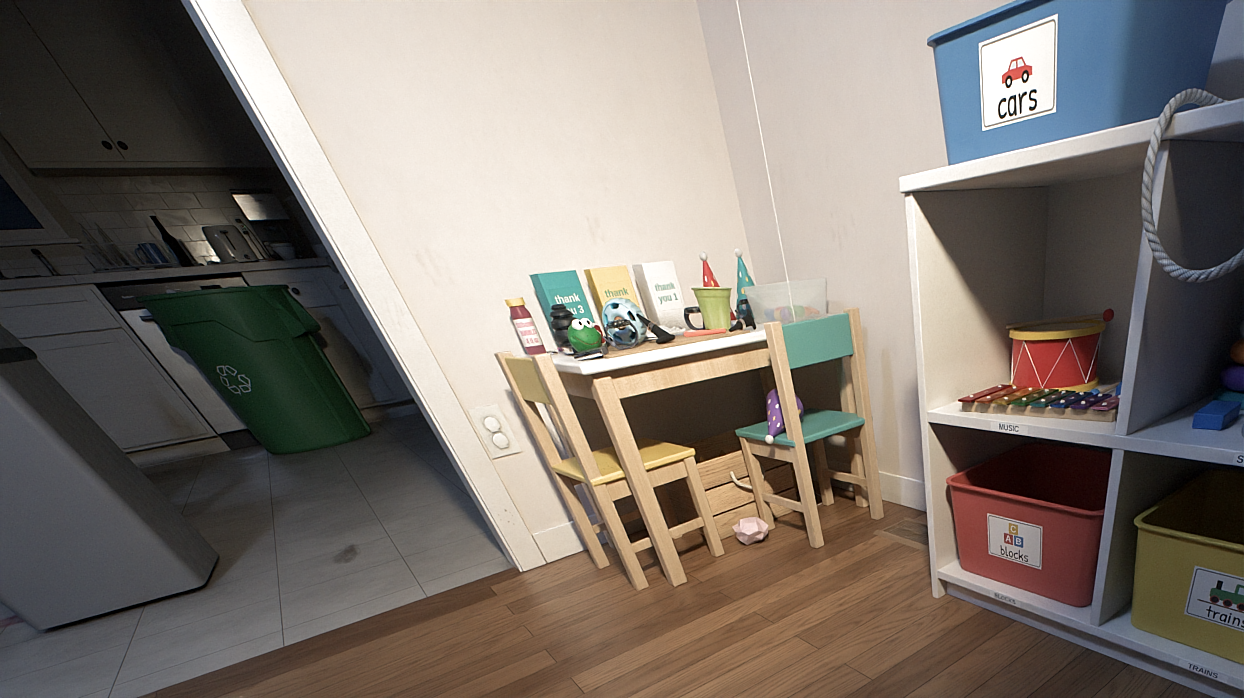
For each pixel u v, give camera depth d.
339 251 1.133
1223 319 0.839
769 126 1.390
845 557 1.464
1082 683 0.968
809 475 1.416
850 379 1.525
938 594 1.241
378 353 3.842
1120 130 0.609
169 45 3.045
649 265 1.410
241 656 1.333
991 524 1.058
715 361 1.275
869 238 1.344
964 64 0.720
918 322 0.923
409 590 1.553
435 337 1.282
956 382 1.027
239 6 0.954
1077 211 0.983
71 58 2.880
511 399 1.420
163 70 3.067
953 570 1.195
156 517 1.647
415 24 1.092
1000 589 1.112
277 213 3.451
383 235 1.169
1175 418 0.824
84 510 1.488
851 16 1.118
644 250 1.487
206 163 3.267
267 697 1.176
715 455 1.770
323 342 3.647
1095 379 1.033
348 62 1.057
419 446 3.149
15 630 1.584
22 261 3.153
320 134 1.067
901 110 1.140
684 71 1.399
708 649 1.167
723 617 1.269
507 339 1.369
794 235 1.508
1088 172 0.836
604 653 1.192
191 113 3.173
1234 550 0.769
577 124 1.304
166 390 3.303
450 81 1.150
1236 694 0.879
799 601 1.296
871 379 1.567
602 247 1.425
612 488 1.288
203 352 2.979
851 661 1.084
